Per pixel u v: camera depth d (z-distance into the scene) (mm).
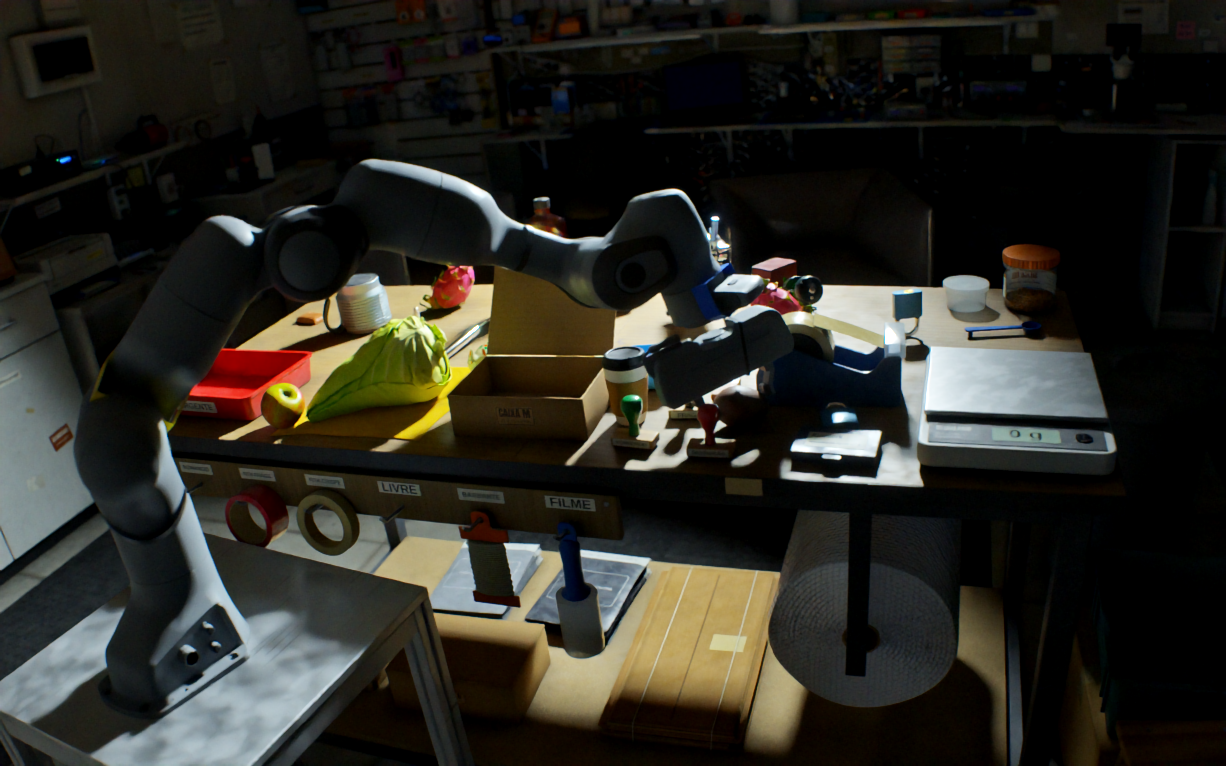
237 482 1571
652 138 4563
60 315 3030
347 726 1822
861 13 3842
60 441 2991
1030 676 2025
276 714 1110
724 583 2054
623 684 1805
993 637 1841
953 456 1157
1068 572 1165
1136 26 3283
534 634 1884
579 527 1372
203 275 1051
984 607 1930
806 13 4064
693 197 4630
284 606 1320
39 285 2882
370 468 1476
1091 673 1645
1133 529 2085
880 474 1190
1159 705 1423
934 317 1648
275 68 4582
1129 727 1329
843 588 1408
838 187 3520
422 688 1384
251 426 1547
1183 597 1708
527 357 1507
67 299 3083
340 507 1476
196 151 4110
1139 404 1958
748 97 4330
